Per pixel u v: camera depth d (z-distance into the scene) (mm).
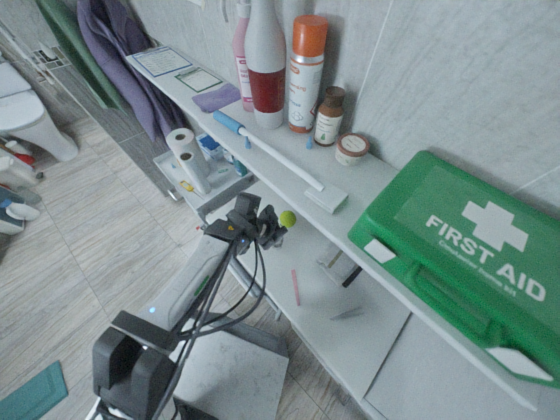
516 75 234
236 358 563
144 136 1398
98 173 2008
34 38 844
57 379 1146
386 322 625
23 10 788
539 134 249
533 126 248
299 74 366
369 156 445
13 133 1696
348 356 576
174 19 728
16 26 798
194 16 628
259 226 514
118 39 923
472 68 257
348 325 618
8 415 1063
